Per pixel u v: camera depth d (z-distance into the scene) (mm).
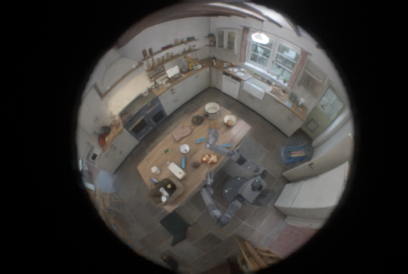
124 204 1695
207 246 1422
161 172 1370
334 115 1429
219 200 1986
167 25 1231
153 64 1817
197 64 2756
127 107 2019
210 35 2148
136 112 1914
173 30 1479
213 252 1325
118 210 1429
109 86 1098
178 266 842
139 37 1015
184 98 2933
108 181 1908
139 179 2104
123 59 1023
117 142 1791
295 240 1142
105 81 952
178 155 1495
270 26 1095
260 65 2404
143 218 1622
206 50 2774
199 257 1219
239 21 1413
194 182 1326
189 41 1910
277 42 1459
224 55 2729
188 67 2571
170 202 1141
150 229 1499
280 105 2147
